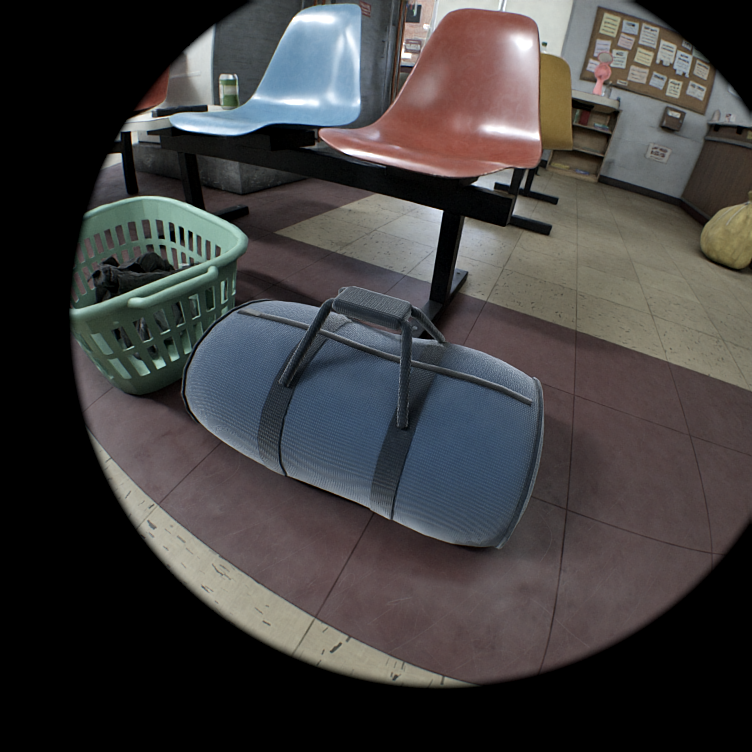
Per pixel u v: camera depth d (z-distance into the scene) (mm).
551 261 1480
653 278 1536
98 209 683
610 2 3009
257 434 417
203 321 612
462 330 931
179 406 577
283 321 486
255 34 1462
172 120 727
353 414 409
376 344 494
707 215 2987
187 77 1400
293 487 502
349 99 915
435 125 883
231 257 582
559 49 3548
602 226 2187
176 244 814
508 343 914
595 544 493
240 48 1427
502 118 831
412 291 1066
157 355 661
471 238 1561
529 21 737
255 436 418
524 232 1769
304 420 412
